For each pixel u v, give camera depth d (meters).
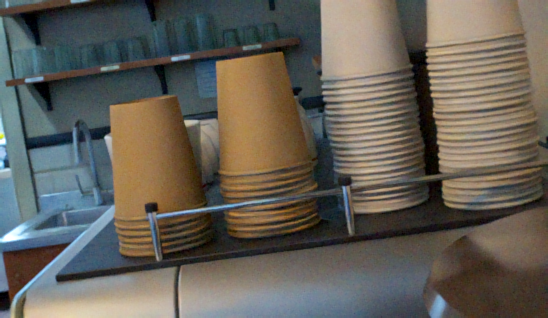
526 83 0.680
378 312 0.628
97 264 0.694
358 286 0.632
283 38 3.518
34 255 3.082
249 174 0.695
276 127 0.696
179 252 0.694
